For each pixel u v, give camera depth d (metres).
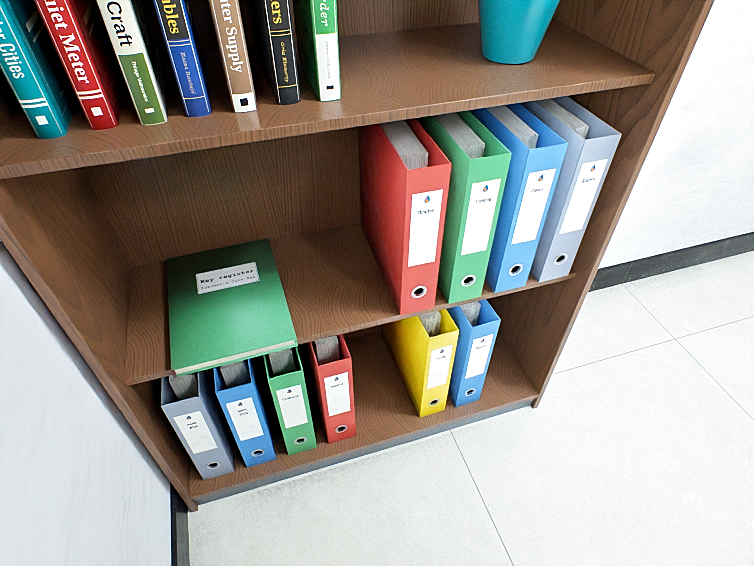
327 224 1.117
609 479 1.203
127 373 0.840
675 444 1.269
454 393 1.241
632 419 1.321
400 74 0.729
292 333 0.875
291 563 1.069
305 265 1.038
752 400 1.364
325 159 1.002
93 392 0.784
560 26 0.889
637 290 1.675
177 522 1.044
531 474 1.212
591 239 0.956
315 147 0.977
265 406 1.185
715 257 1.769
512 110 0.899
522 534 1.112
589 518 1.137
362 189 1.033
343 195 1.076
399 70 0.740
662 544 1.097
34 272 0.605
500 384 1.311
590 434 1.290
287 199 1.039
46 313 0.683
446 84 0.702
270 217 1.057
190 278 0.978
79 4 0.553
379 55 0.784
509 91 0.685
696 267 1.758
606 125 0.819
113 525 0.748
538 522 1.131
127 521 0.806
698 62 1.153
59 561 0.575
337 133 0.971
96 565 0.665
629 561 1.072
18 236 0.575
